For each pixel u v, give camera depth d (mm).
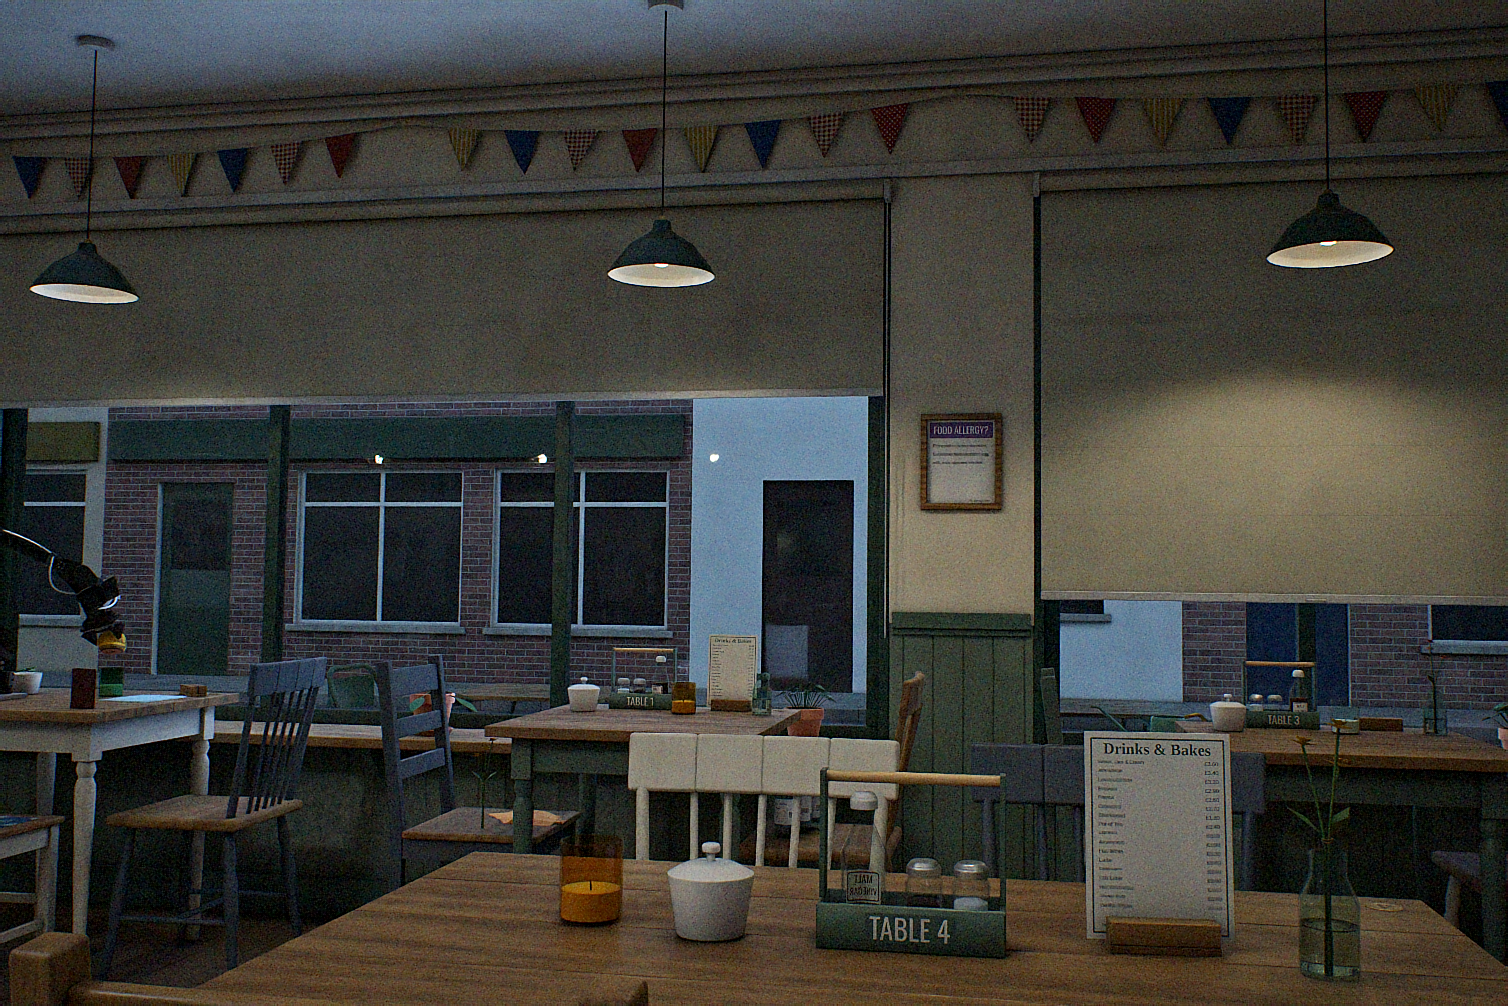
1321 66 4139
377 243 4681
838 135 4416
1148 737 1439
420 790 4538
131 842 3864
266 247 4759
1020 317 4269
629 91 4528
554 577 4604
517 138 4591
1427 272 4041
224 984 1250
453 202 4653
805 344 4373
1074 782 2067
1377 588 4005
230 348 4754
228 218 4746
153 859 4703
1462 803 3115
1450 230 4037
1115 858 1426
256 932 4364
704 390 4418
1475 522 3967
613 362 4489
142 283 4840
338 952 1362
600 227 4534
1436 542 3983
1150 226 4201
